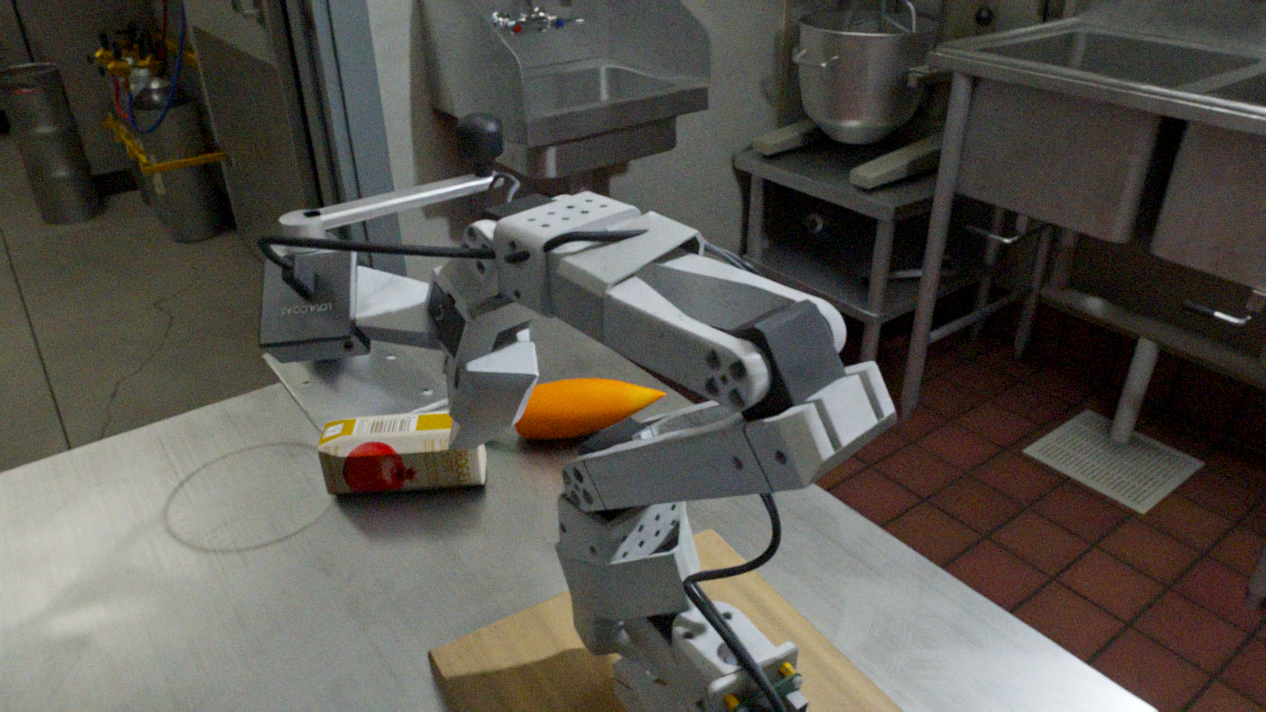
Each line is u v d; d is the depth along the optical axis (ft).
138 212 11.949
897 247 8.524
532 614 1.572
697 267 1.085
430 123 6.136
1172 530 6.187
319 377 2.369
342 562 1.775
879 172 6.941
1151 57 6.467
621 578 1.250
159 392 7.930
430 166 6.266
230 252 10.697
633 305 0.997
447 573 1.746
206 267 10.319
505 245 1.128
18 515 1.907
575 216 1.143
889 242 7.005
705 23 7.230
